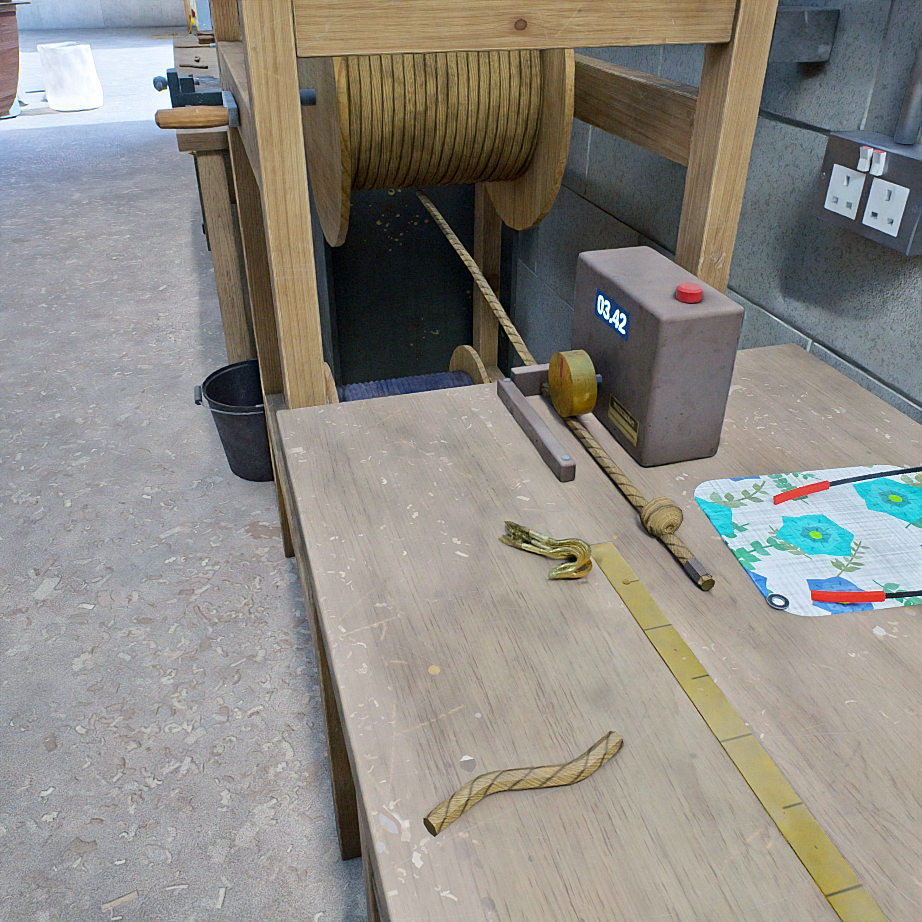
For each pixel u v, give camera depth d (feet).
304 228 2.783
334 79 3.346
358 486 2.445
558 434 2.700
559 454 2.470
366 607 2.003
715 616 1.976
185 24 48.094
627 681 1.803
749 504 2.354
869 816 1.526
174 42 12.850
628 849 1.471
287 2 2.437
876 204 2.701
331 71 3.388
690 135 3.224
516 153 3.981
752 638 1.913
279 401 5.965
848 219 2.830
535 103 3.829
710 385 2.420
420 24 2.589
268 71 2.515
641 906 1.384
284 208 2.733
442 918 1.368
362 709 1.738
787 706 1.744
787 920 1.364
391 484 2.454
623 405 2.568
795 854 1.463
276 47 2.489
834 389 2.967
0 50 19.099
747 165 3.118
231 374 7.975
